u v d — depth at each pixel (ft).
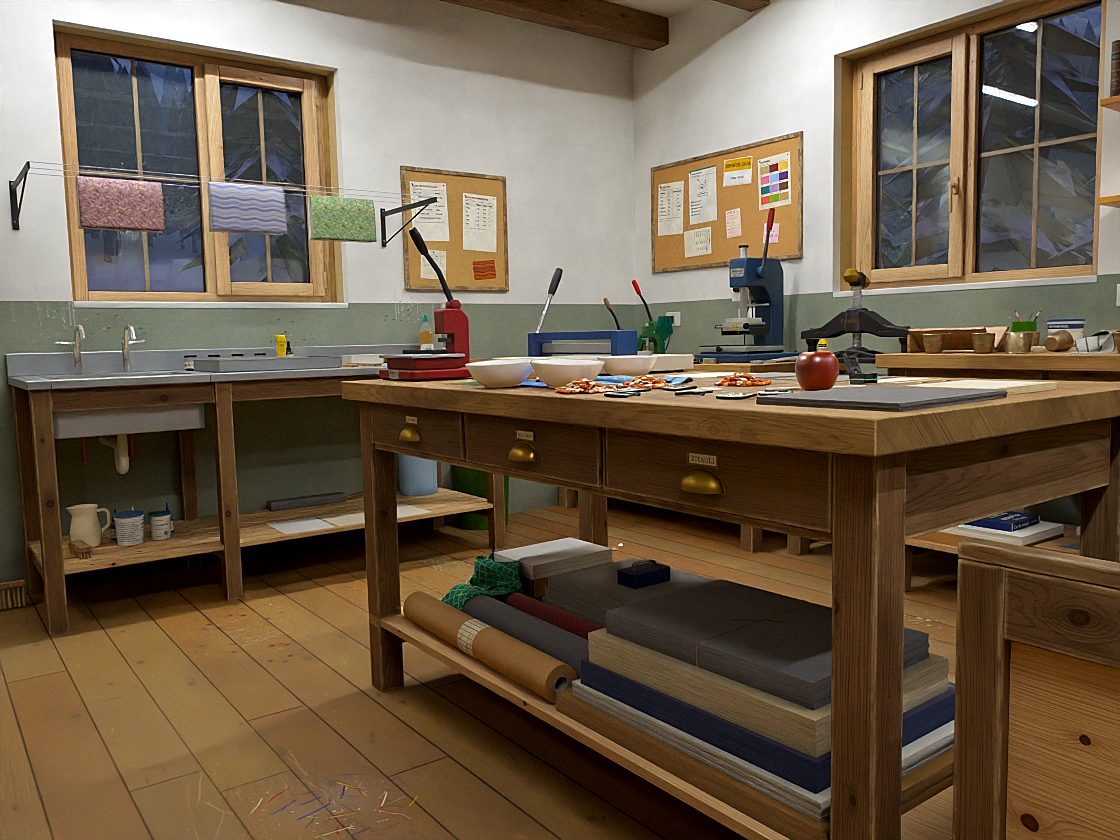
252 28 13.092
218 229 11.582
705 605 5.909
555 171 16.528
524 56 15.962
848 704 3.993
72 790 6.490
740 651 5.041
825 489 4.015
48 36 11.556
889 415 3.720
